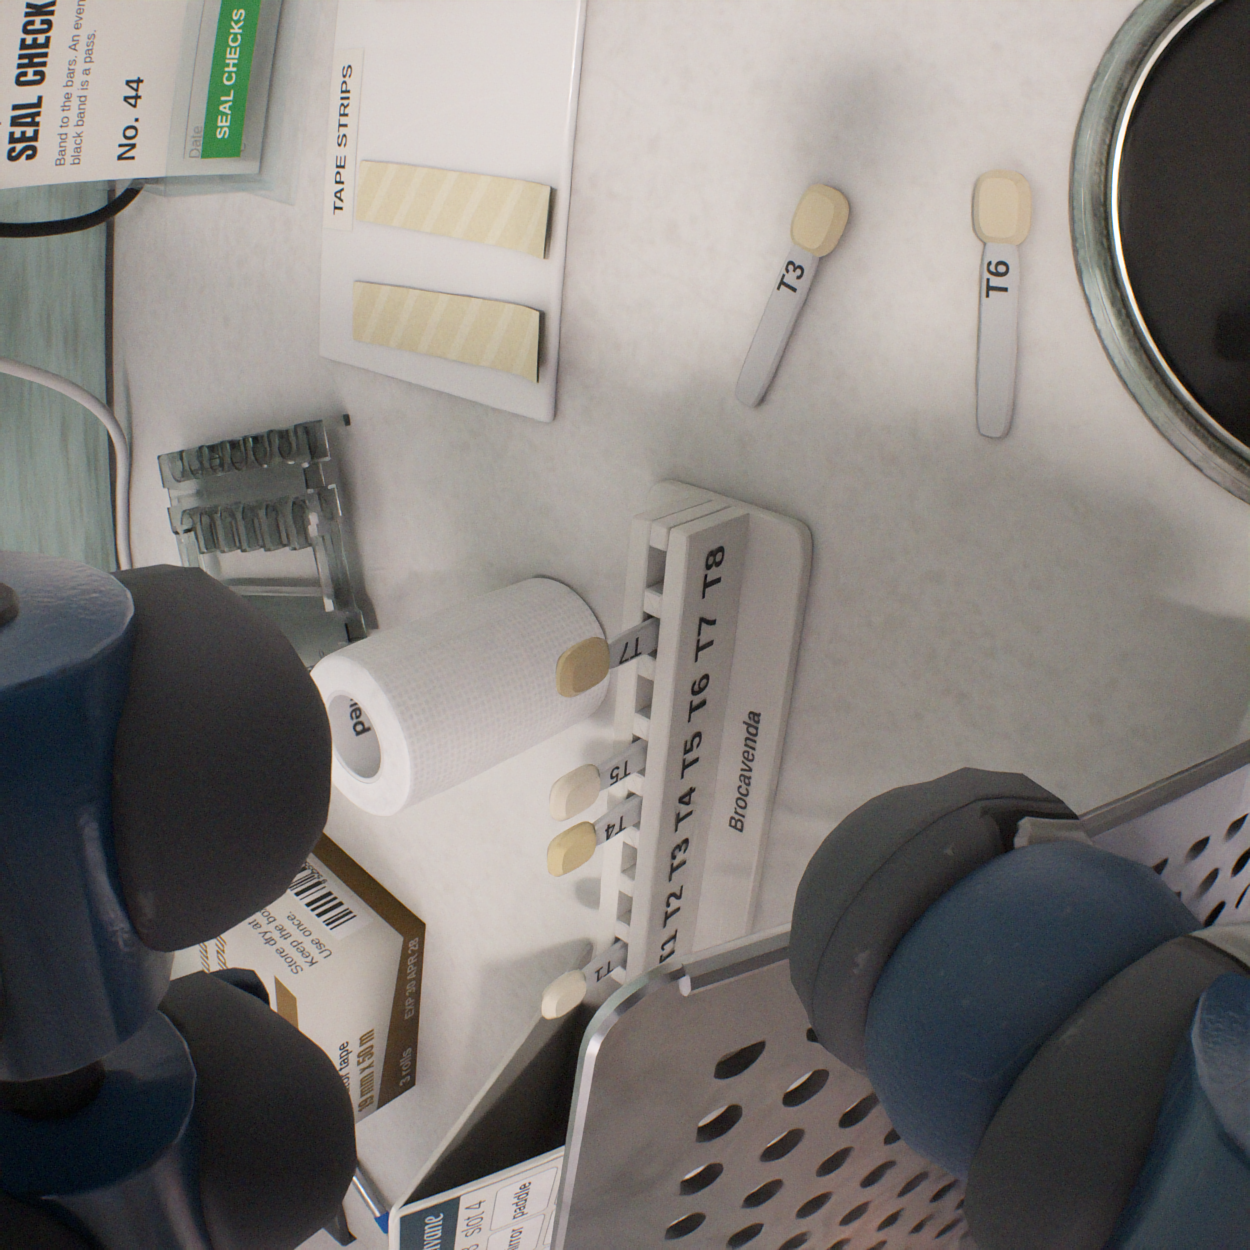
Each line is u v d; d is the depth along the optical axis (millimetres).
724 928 297
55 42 278
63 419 462
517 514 314
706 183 248
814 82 224
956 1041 56
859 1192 128
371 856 418
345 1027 389
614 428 284
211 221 386
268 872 51
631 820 270
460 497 328
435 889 394
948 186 212
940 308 220
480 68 277
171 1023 60
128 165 318
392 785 255
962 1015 57
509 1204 264
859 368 236
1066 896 59
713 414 263
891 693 251
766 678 266
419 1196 249
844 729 262
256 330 380
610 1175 93
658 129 252
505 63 271
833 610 255
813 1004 69
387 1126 492
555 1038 338
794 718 270
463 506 328
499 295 292
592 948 341
